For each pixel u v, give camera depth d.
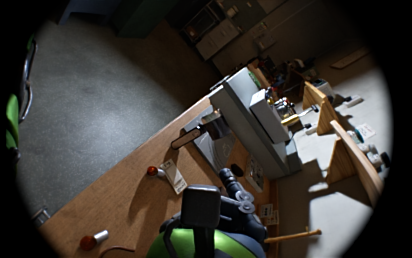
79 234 0.226
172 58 2.536
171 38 2.892
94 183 0.282
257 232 0.126
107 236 0.242
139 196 0.334
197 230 0.090
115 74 1.503
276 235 0.607
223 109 0.853
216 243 0.106
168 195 0.388
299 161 0.908
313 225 0.576
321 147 0.920
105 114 1.238
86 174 0.947
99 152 1.072
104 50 1.531
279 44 3.144
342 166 0.630
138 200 0.328
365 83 1.124
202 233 0.087
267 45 3.141
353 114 0.953
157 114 1.680
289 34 3.005
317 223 0.572
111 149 1.147
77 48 1.296
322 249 0.475
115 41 1.715
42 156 0.806
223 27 3.054
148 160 0.393
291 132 1.236
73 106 1.071
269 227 0.660
